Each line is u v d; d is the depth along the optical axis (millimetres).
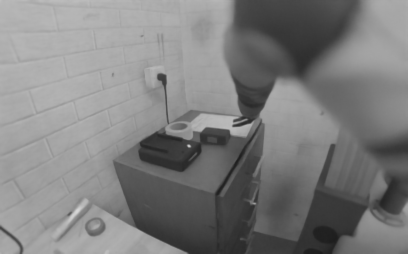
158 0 864
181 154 652
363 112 99
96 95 674
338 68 91
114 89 746
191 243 725
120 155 754
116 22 687
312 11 81
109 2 635
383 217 388
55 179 558
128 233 523
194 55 1106
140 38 819
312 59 99
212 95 1159
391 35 75
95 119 686
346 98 102
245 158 741
